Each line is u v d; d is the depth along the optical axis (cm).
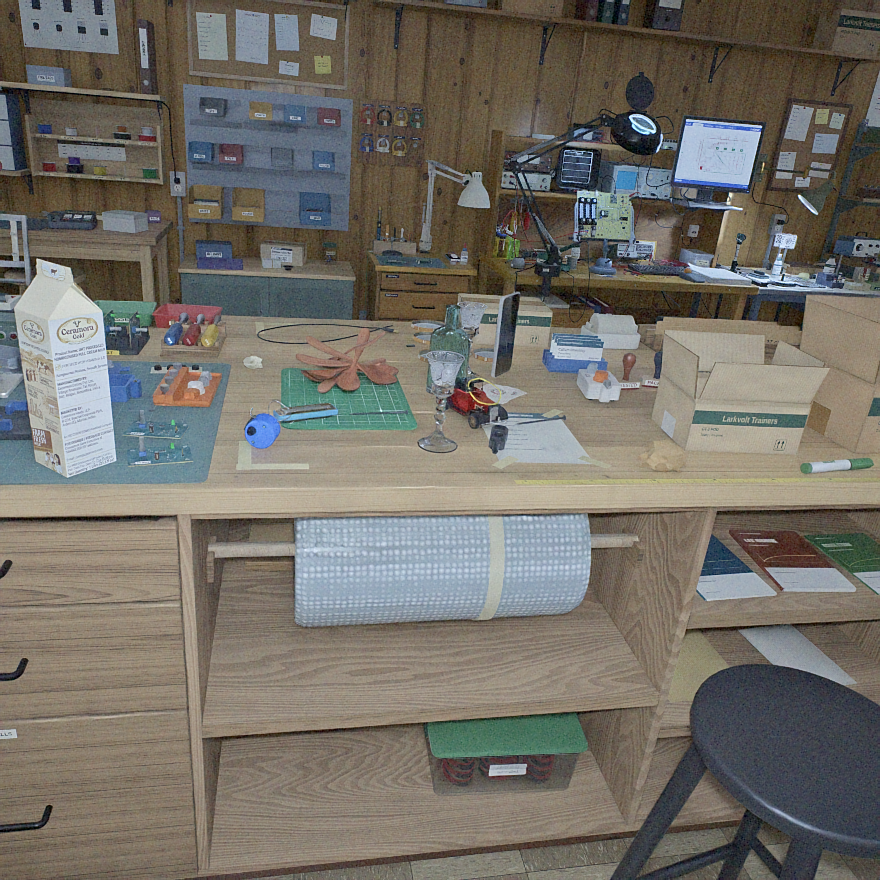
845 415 129.4
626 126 315.4
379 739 162.5
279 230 386.2
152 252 341.9
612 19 362.0
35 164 346.6
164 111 355.2
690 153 356.0
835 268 434.7
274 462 105.9
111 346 143.7
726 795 156.2
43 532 98.8
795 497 115.1
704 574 139.8
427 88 371.9
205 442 109.7
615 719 152.2
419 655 138.6
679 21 365.4
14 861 120.6
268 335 164.5
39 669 107.1
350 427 119.1
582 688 134.0
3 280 152.7
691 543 124.1
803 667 154.6
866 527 163.7
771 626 168.1
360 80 364.8
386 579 121.0
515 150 391.1
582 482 108.1
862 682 154.4
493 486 104.7
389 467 107.5
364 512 108.4
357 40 357.6
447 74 370.6
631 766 145.1
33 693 108.5
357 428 119.1
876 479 118.1
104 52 340.9
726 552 148.1
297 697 126.2
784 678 112.0
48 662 106.9
